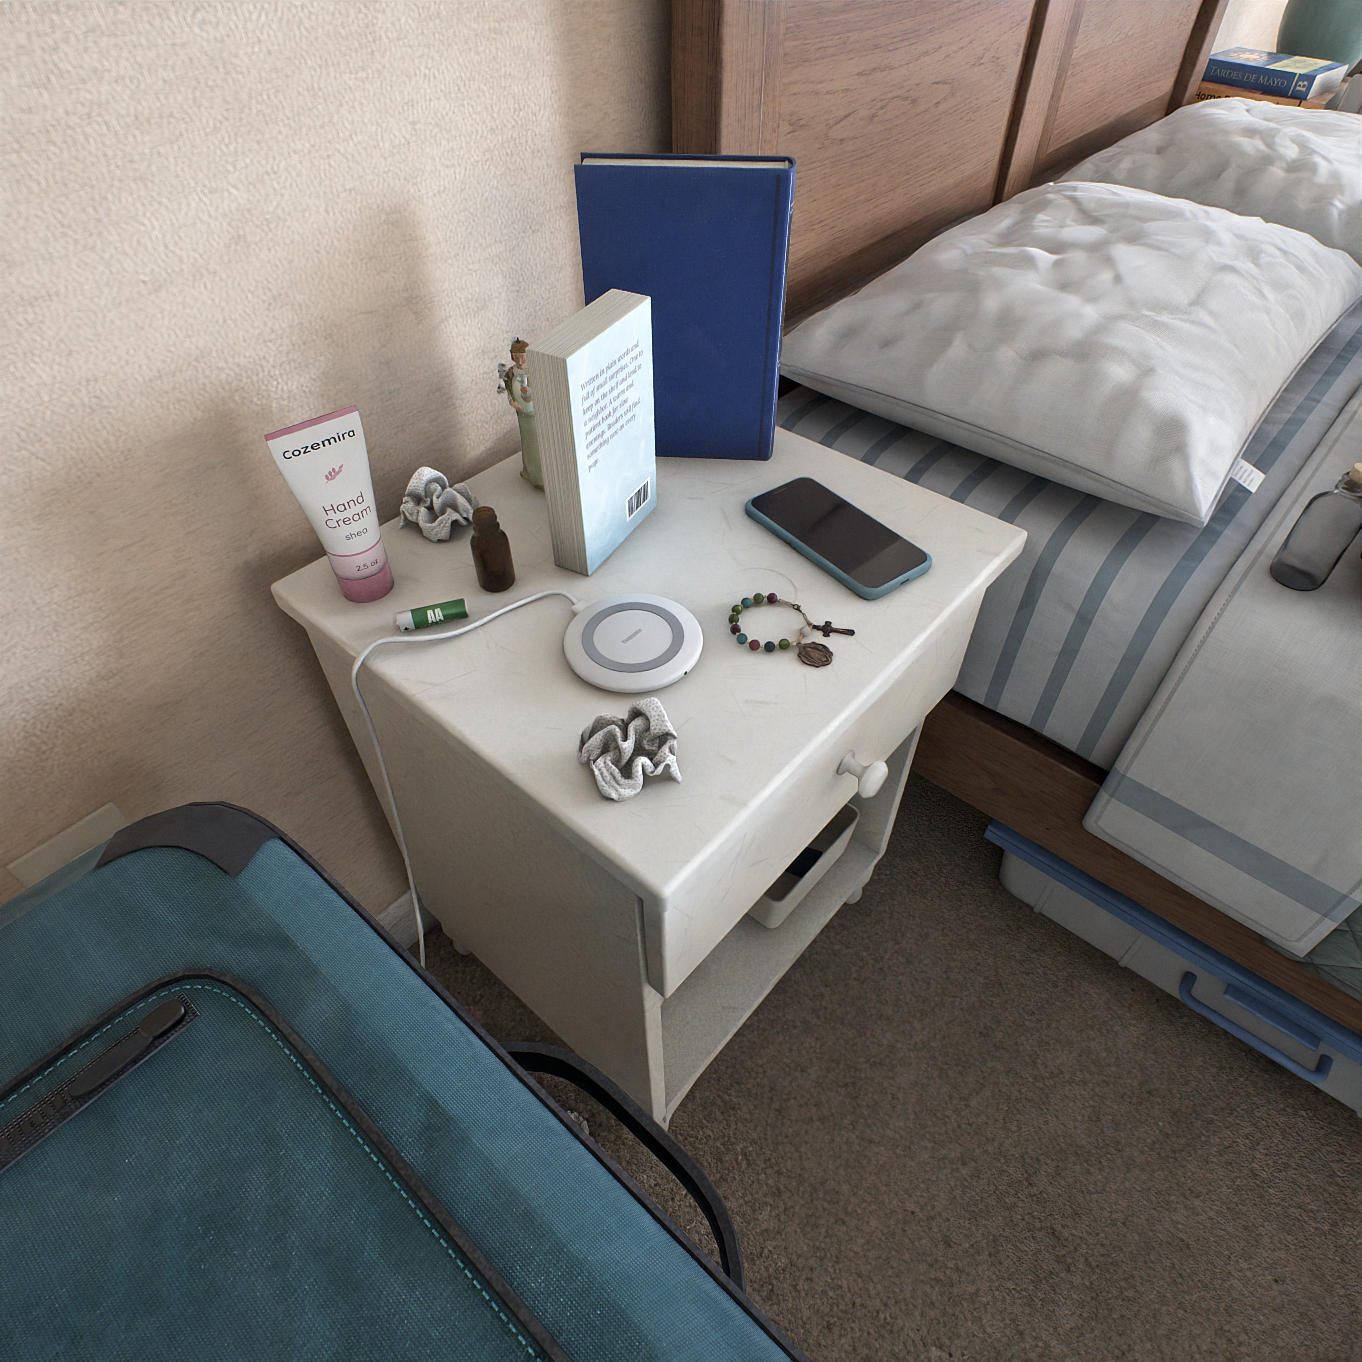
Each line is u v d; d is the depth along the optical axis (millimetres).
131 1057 314
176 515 627
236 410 624
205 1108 307
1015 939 1106
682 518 723
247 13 516
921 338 816
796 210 887
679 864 491
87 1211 285
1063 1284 852
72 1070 317
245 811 419
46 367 524
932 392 797
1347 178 1071
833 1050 1010
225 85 525
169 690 690
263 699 763
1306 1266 861
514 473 772
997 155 1166
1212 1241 876
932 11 900
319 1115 305
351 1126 303
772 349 708
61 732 639
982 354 783
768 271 665
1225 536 762
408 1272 273
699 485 757
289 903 368
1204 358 765
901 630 626
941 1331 827
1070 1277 856
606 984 690
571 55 690
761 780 532
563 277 791
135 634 646
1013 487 818
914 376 805
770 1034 1024
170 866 376
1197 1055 1004
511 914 771
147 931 355
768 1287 852
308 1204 286
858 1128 952
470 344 749
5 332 501
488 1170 293
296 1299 268
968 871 1175
